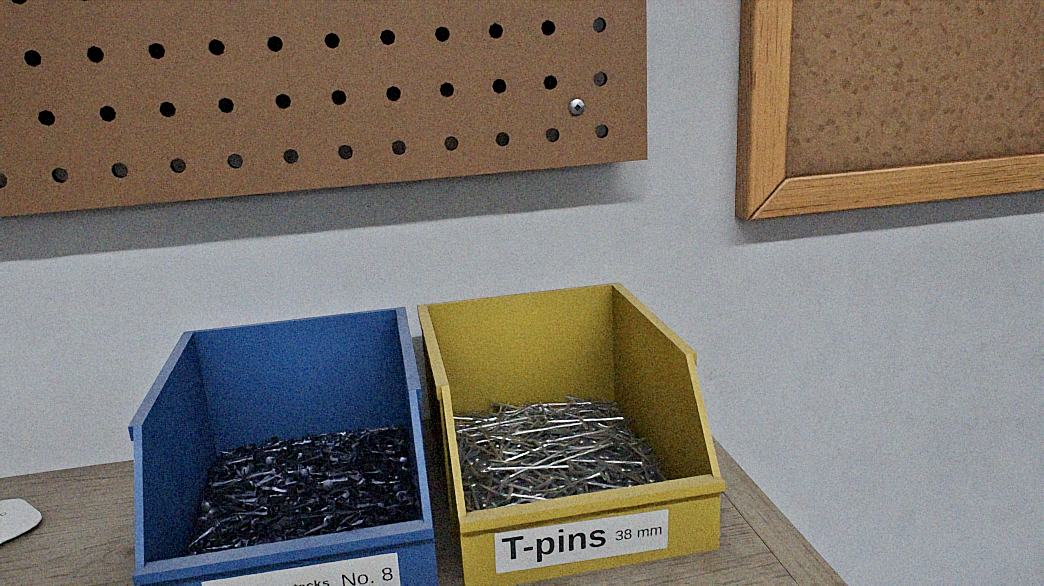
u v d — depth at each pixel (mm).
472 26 379
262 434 418
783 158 436
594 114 402
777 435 511
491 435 398
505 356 431
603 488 355
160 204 400
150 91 361
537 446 385
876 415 521
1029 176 469
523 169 404
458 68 383
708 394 492
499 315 424
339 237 421
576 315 432
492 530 308
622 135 408
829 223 474
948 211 486
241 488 367
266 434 419
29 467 426
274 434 419
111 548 355
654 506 319
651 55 424
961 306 509
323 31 367
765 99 425
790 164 446
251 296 422
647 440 400
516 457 378
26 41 346
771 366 495
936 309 506
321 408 420
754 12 411
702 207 455
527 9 382
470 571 311
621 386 435
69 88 355
